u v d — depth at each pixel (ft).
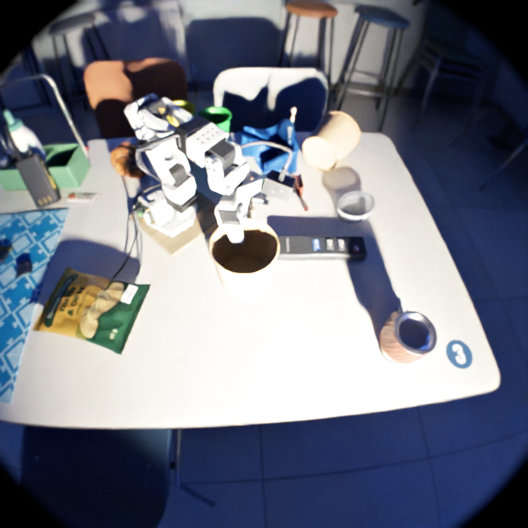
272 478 3.202
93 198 2.125
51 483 1.891
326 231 2.060
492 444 3.367
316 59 6.889
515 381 3.821
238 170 1.338
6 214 2.065
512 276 4.822
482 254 5.057
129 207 2.121
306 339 1.636
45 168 1.956
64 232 1.982
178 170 1.603
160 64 3.064
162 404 1.427
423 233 2.086
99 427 1.351
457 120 7.623
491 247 5.158
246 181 1.427
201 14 6.063
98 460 2.043
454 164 6.459
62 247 1.913
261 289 1.707
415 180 6.047
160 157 1.497
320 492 3.127
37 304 1.681
